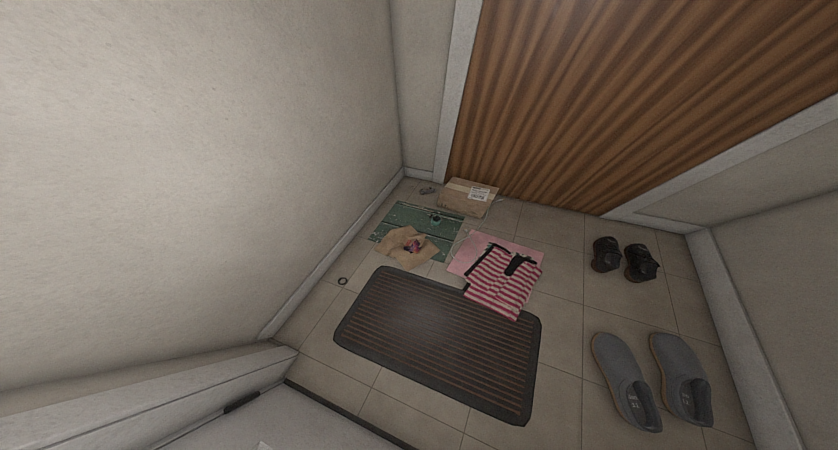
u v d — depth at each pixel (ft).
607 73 1.829
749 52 1.477
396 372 2.236
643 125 2.087
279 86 1.369
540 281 2.810
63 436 0.789
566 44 1.753
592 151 2.501
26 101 0.681
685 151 2.168
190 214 1.229
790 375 1.841
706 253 2.804
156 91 0.916
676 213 2.926
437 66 2.268
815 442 1.614
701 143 2.059
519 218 3.493
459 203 3.348
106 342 1.134
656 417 1.848
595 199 3.150
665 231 3.235
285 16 1.230
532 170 3.060
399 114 3.003
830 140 1.759
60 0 0.662
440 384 2.160
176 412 1.195
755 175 2.178
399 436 1.940
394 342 2.410
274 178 1.630
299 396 2.080
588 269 2.893
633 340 2.351
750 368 2.037
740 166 2.151
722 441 1.851
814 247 2.028
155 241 1.137
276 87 1.355
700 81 1.684
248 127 1.308
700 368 2.015
